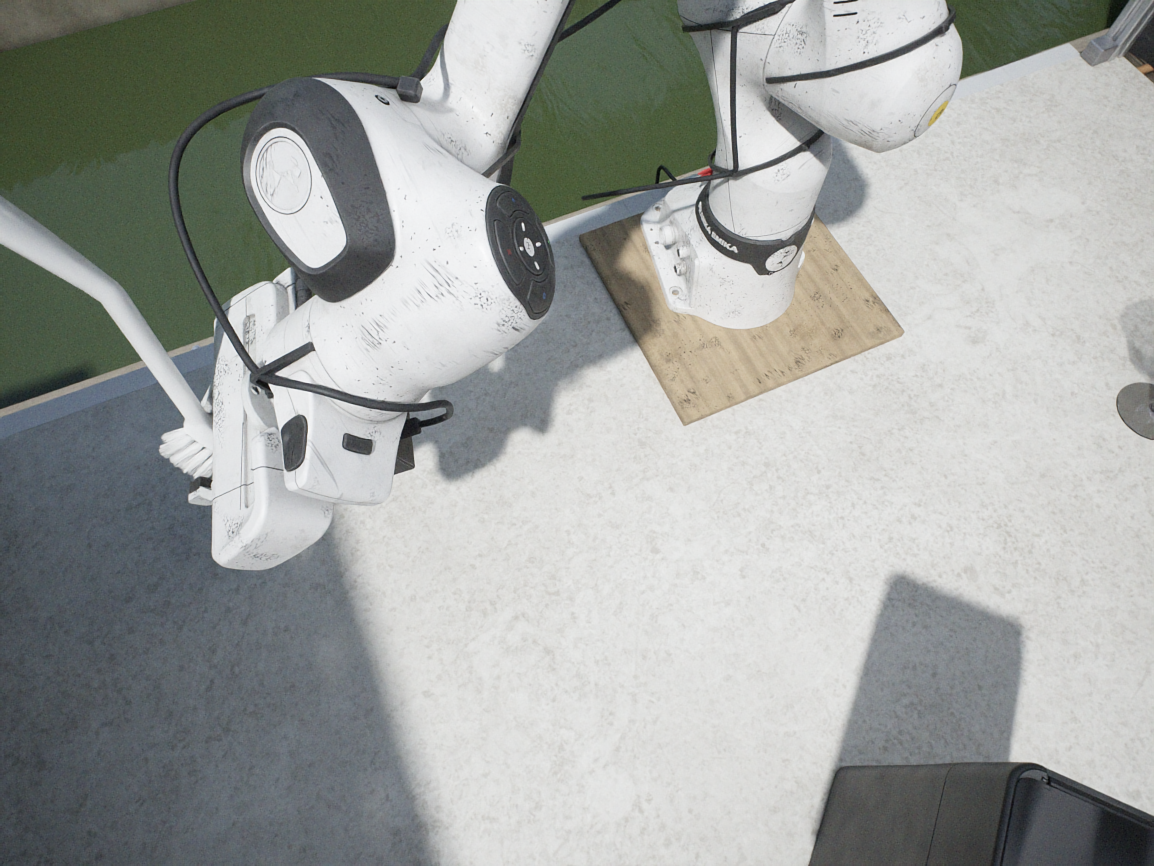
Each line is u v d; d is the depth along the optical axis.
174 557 0.771
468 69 0.444
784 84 0.585
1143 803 0.664
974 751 0.684
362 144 0.362
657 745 0.689
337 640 0.733
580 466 0.811
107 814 0.668
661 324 0.876
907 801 0.511
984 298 0.902
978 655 0.721
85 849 0.657
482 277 0.364
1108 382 0.850
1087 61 1.078
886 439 0.822
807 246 0.924
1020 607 0.740
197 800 0.673
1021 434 0.823
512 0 0.413
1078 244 0.936
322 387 0.414
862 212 0.962
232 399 0.498
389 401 0.430
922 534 0.774
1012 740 0.688
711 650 0.725
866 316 0.878
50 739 0.696
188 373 0.867
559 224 0.962
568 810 0.666
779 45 0.567
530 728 0.696
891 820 0.524
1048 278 0.914
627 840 0.655
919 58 0.521
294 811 0.668
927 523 0.779
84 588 0.758
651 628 0.735
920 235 0.945
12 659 0.728
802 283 0.899
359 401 0.415
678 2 0.627
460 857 0.651
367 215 0.364
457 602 0.748
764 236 0.746
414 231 0.370
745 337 0.867
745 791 0.671
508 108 0.453
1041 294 0.904
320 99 0.360
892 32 0.514
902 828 0.501
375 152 0.367
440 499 0.796
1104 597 0.744
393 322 0.385
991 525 0.778
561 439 0.826
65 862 0.652
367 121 0.367
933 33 0.514
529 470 0.810
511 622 0.739
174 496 0.801
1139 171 0.988
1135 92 1.052
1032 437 0.821
